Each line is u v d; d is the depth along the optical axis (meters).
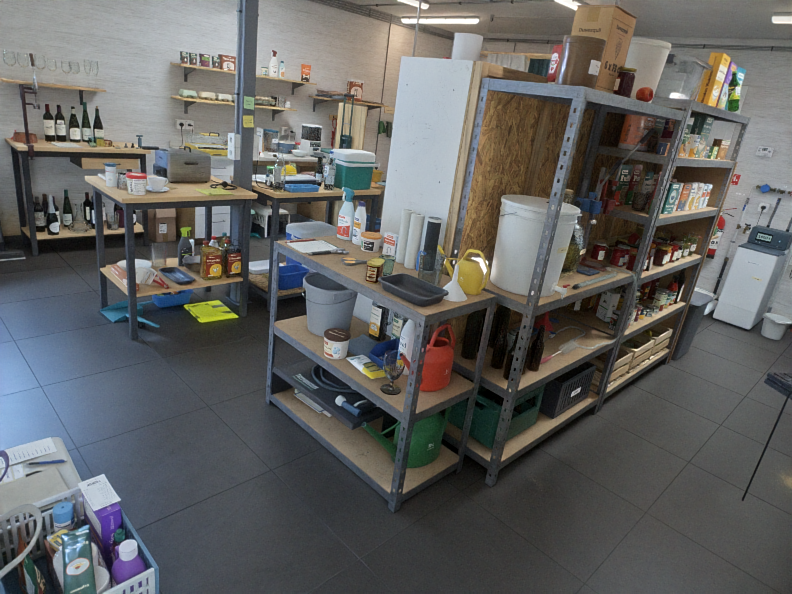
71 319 3.425
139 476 2.202
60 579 1.515
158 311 3.705
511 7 5.168
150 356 3.120
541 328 2.985
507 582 1.945
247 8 3.338
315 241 2.600
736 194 5.337
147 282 3.317
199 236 5.172
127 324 3.463
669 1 4.100
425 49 7.198
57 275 4.068
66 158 4.674
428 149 2.374
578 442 2.861
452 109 2.247
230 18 5.261
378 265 2.111
